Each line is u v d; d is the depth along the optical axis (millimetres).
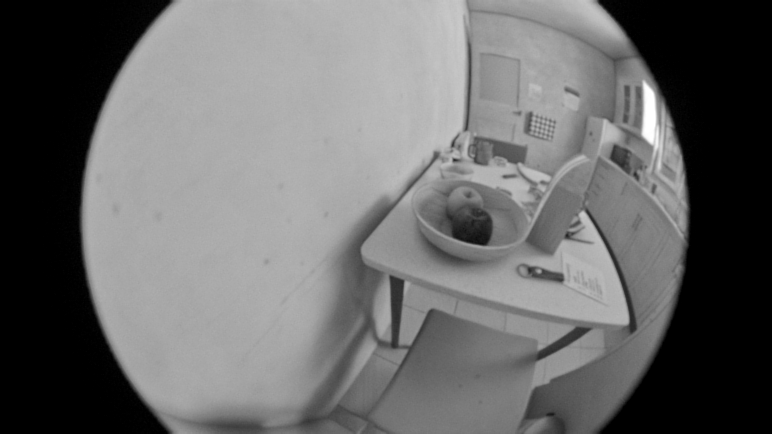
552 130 1745
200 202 101
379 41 229
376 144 331
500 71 1657
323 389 372
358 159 295
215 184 111
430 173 612
